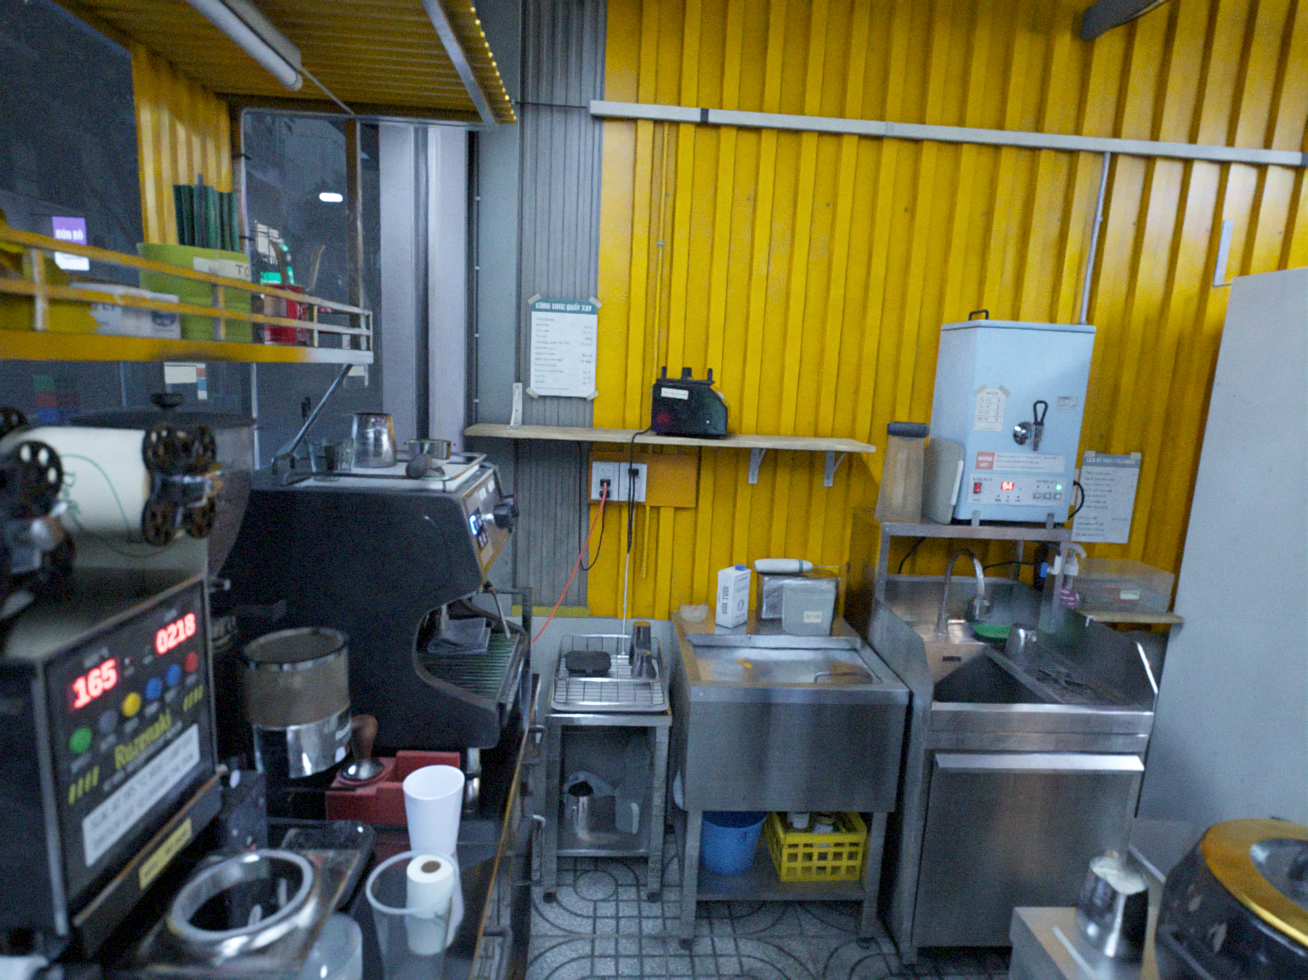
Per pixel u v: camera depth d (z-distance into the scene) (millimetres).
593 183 2174
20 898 509
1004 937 1881
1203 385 2374
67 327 670
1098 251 2296
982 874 1845
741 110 2162
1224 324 2145
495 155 2123
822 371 2294
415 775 1009
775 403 2320
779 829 1994
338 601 1094
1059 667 2098
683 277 2214
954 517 2126
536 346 2227
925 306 2296
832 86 2167
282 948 583
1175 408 2404
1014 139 2182
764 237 2208
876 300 2262
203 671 683
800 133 2177
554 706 2041
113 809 562
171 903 609
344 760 1217
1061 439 2093
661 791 2073
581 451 2315
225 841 711
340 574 1087
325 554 1081
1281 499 1942
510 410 2252
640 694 2151
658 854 2107
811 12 2113
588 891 2168
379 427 1257
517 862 1561
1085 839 1846
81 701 522
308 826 885
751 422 2303
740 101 2158
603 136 2151
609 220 2193
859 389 2309
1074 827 1838
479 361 2221
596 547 2365
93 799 539
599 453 2288
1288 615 1910
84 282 976
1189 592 2235
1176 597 2285
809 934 2043
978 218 2259
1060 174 2251
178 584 635
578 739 2453
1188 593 2238
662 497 2325
